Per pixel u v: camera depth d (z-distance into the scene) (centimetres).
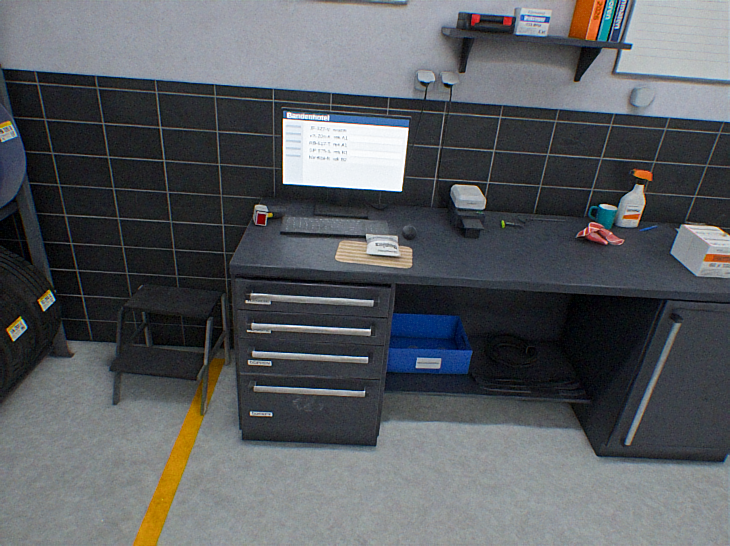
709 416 219.4
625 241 228.7
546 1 210.0
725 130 234.0
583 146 236.8
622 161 240.2
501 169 241.5
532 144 236.2
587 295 254.1
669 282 195.6
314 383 208.7
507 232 228.2
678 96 227.7
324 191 245.7
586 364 250.9
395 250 195.8
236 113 228.6
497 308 273.1
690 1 209.1
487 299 270.5
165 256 260.8
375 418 217.7
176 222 252.4
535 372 259.0
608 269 201.9
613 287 189.5
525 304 272.1
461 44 217.1
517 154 238.2
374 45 217.0
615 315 227.1
